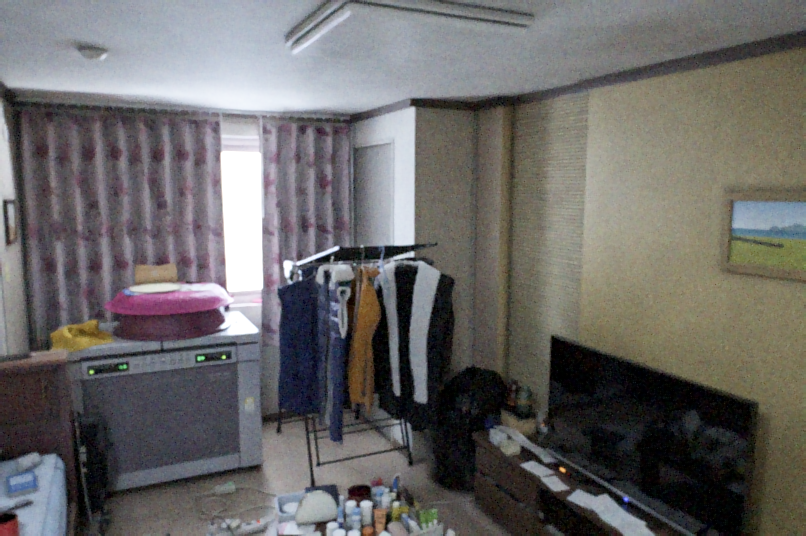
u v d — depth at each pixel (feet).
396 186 13.000
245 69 9.101
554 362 9.732
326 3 5.775
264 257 14.590
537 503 9.612
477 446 11.053
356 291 11.092
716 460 7.174
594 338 10.097
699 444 7.373
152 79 9.987
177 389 11.748
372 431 14.657
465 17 5.906
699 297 8.249
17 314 11.287
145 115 13.233
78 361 10.979
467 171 12.756
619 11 6.034
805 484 7.100
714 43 7.344
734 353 7.826
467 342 13.278
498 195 12.138
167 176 13.225
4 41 7.402
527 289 11.844
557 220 10.949
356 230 15.272
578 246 10.491
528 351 11.921
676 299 8.587
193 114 13.626
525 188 11.732
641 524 7.965
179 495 11.581
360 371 10.092
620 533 7.870
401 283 11.366
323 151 14.849
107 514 10.478
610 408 8.677
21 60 8.519
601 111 9.684
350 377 10.619
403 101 12.219
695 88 8.133
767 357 7.432
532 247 11.639
